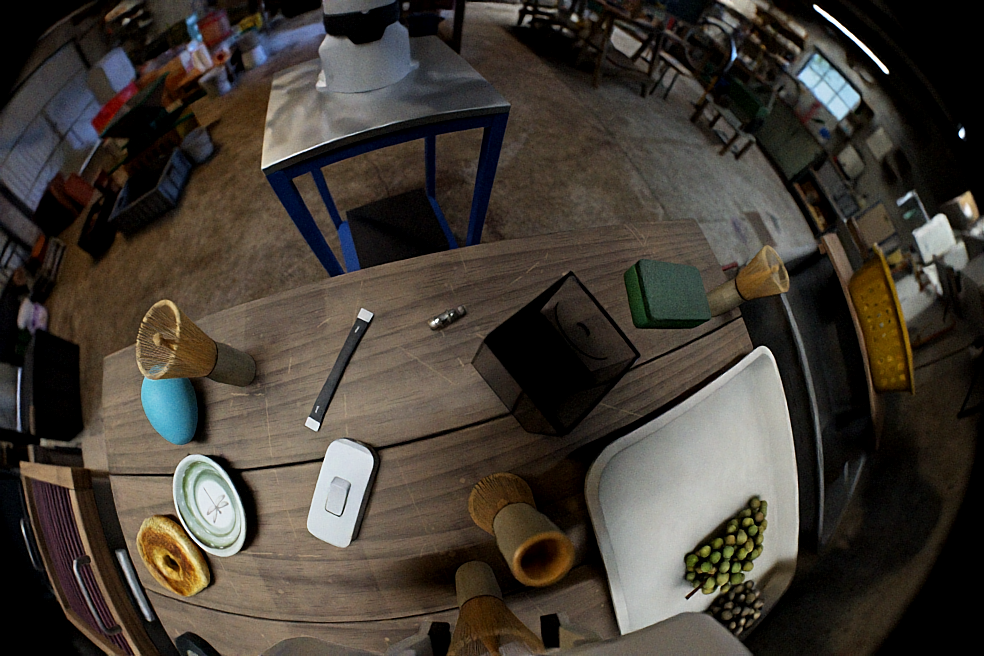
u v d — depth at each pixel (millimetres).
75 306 776
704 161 1799
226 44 1306
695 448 234
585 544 201
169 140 1045
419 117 344
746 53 1950
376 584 172
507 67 1837
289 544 172
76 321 753
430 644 93
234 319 229
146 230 1050
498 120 400
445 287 263
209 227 1106
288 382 219
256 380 215
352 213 833
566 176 1424
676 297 254
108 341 804
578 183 1418
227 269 1049
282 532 175
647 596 178
